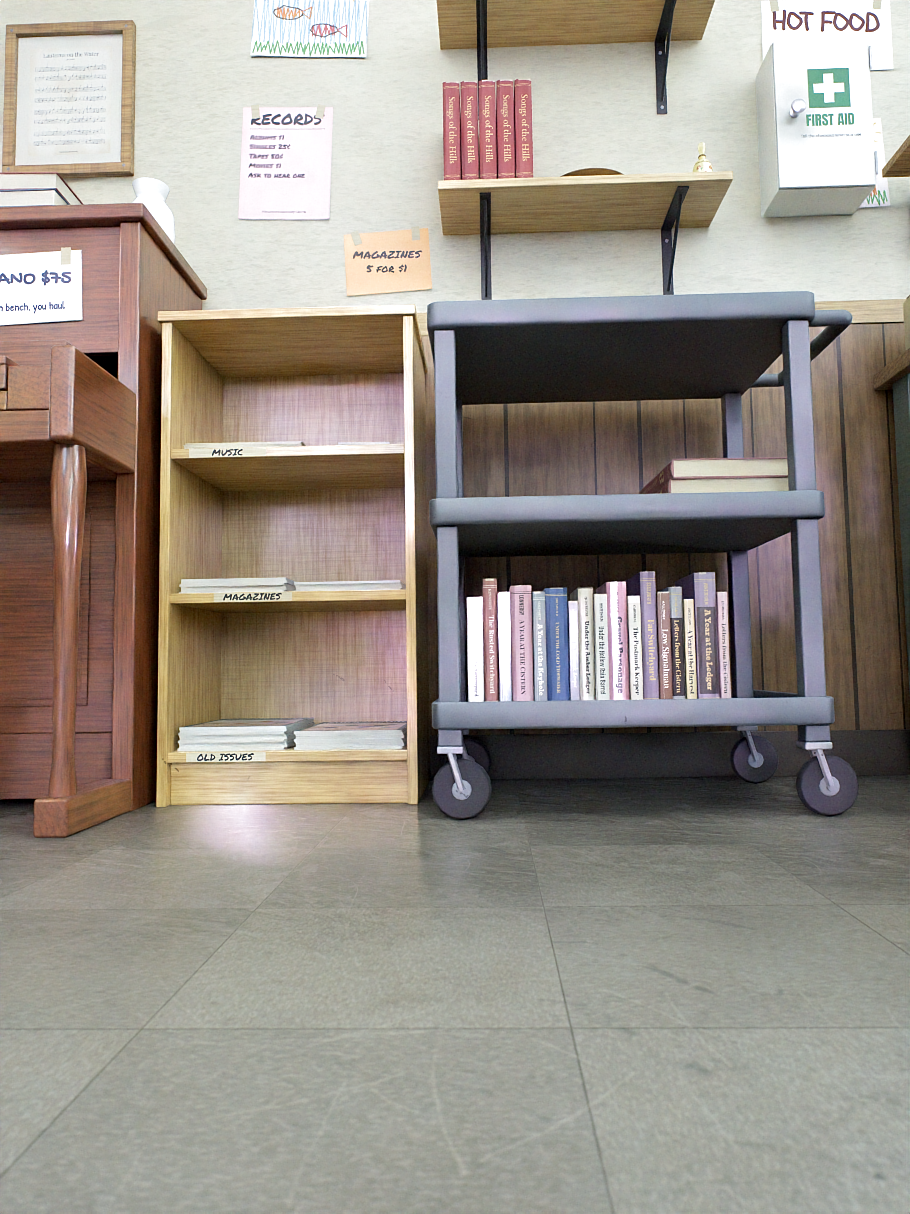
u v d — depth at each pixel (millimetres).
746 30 2030
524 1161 442
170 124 2059
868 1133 463
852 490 1937
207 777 1625
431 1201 410
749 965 722
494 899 937
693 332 1505
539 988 677
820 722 1391
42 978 716
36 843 1281
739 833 1276
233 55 2067
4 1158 452
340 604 1729
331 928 841
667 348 1580
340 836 1299
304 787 1618
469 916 875
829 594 1921
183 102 2062
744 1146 452
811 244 1986
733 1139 459
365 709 1929
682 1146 453
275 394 1991
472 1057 560
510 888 982
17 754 1600
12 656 1630
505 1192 416
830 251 1983
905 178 1990
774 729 1902
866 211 1987
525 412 1975
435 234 2017
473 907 907
